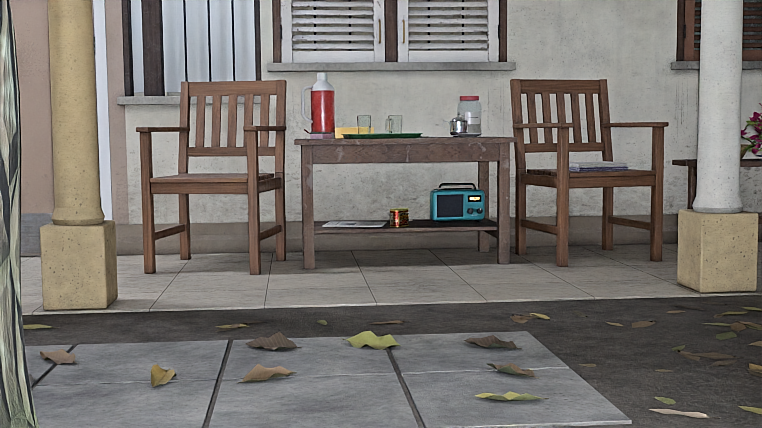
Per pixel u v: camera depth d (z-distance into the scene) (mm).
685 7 4887
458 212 4493
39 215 4698
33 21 4613
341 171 4799
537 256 4534
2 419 946
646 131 4924
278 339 2673
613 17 4854
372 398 2160
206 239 4760
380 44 4763
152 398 2178
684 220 3608
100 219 3336
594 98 4883
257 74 4719
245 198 4767
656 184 4280
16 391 972
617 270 4062
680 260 3653
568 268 4135
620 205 4947
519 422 1972
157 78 4677
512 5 4802
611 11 4850
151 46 4661
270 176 4384
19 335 983
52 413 2069
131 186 4711
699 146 3540
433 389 2229
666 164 4949
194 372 2410
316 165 4785
